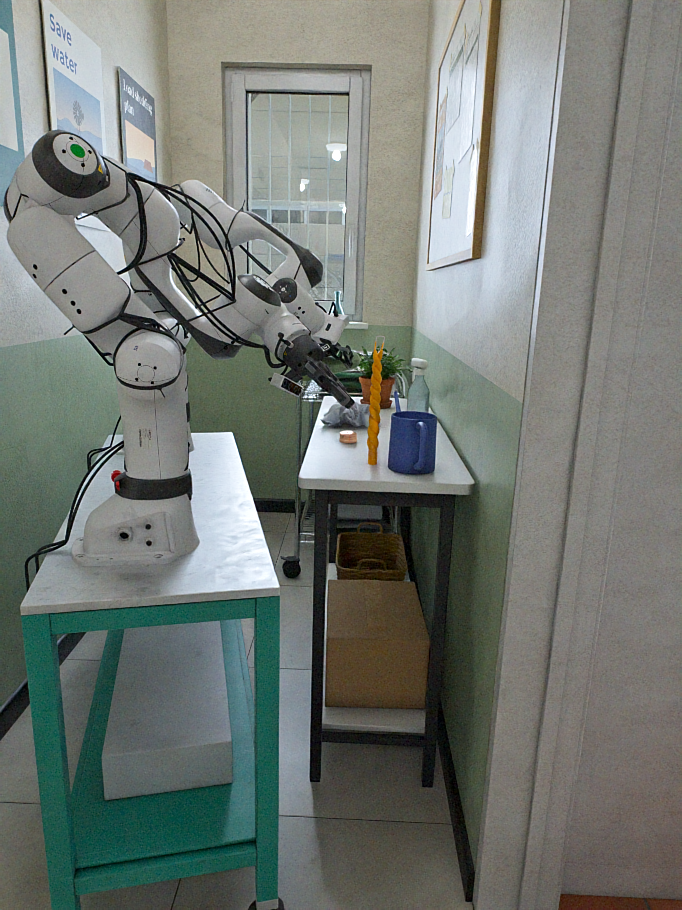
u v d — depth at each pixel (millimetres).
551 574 1090
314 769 1600
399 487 1374
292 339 1317
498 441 1214
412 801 1560
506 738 1172
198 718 1341
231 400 3400
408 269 3207
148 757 1247
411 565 2730
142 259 1184
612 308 967
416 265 3105
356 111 3076
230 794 1276
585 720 1227
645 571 1148
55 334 1982
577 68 900
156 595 1002
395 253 3190
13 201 1056
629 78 891
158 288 1221
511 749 1177
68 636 2121
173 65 3013
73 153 991
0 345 1679
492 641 1205
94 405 2298
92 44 2140
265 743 1110
